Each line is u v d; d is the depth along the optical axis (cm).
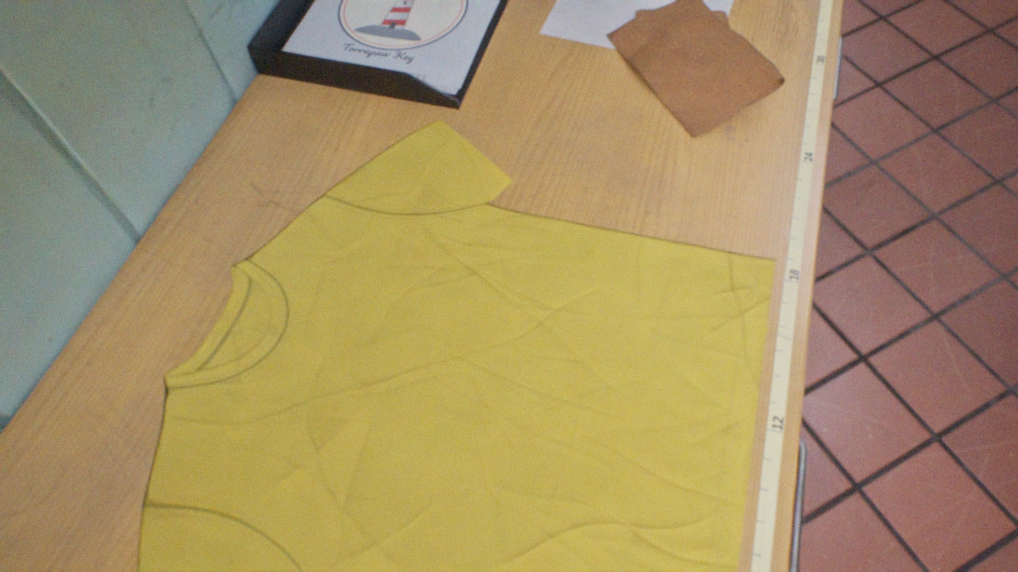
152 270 73.2
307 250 73.0
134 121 71.9
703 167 77.1
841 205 181.5
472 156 78.8
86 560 58.2
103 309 70.9
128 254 74.6
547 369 64.6
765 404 62.4
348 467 60.7
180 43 75.7
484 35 89.8
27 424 64.8
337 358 66.2
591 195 75.8
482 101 84.1
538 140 80.4
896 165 187.5
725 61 81.3
